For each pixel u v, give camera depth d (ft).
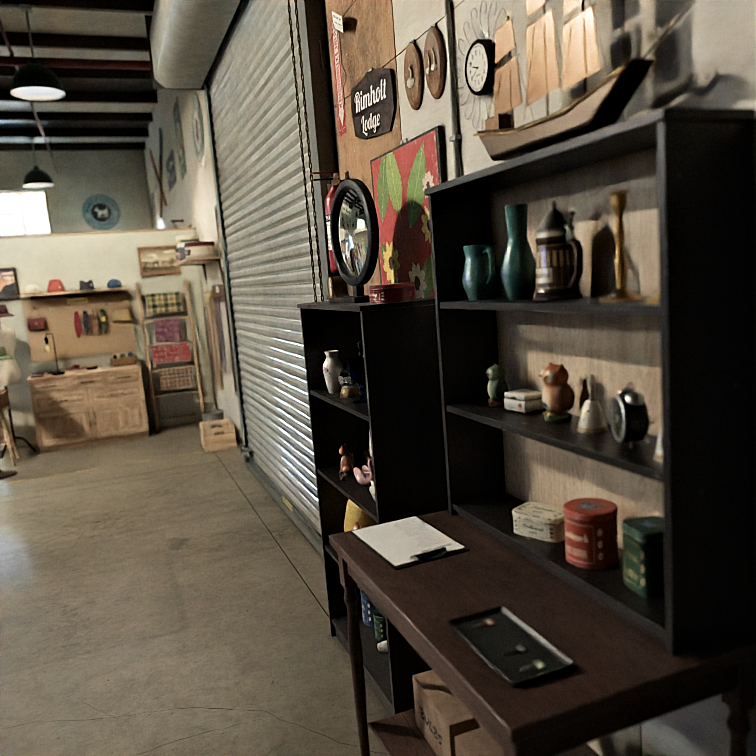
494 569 5.677
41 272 26.015
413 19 7.927
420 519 6.930
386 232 9.293
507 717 3.806
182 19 14.908
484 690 4.066
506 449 7.069
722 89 4.240
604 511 5.220
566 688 4.022
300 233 12.735
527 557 5.845
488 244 6.277
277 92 12.990
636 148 4.712
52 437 25.091
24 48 27.423
